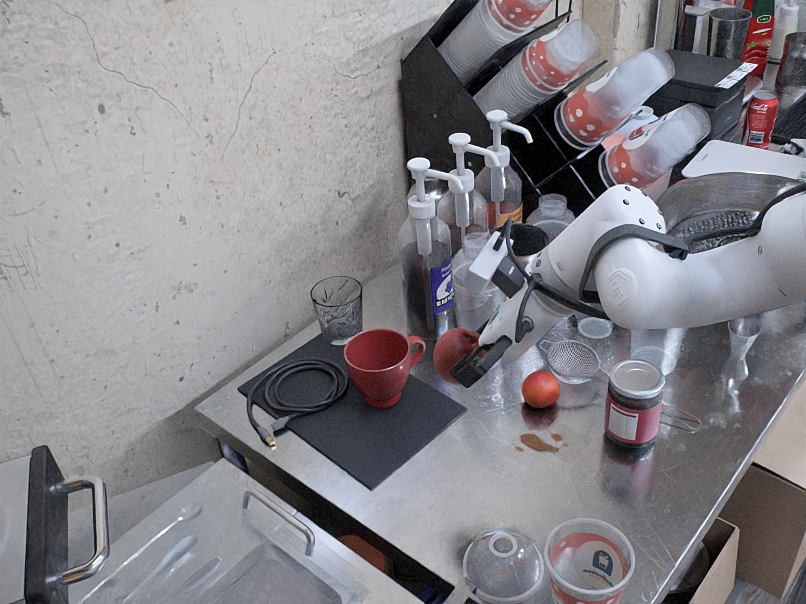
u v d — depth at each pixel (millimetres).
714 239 1433
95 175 1108
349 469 1123
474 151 1230
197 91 1188
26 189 1039
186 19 1132
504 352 896
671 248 1345
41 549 502
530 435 1153
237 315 1414
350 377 1184
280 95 1313
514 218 1378
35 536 510
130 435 1321
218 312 1377
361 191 1556
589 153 1577
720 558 1490
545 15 1839
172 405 1370
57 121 1040
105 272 1175
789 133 1826
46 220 1076
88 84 1054
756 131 1758
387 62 1484
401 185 1647
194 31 1149
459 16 1432
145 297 1246
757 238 751
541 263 849
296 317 1538
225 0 1170
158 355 1307
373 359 1245
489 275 864
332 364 1297
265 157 1335
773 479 1479
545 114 1600
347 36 1383
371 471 1117
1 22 945
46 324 1130
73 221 1107
